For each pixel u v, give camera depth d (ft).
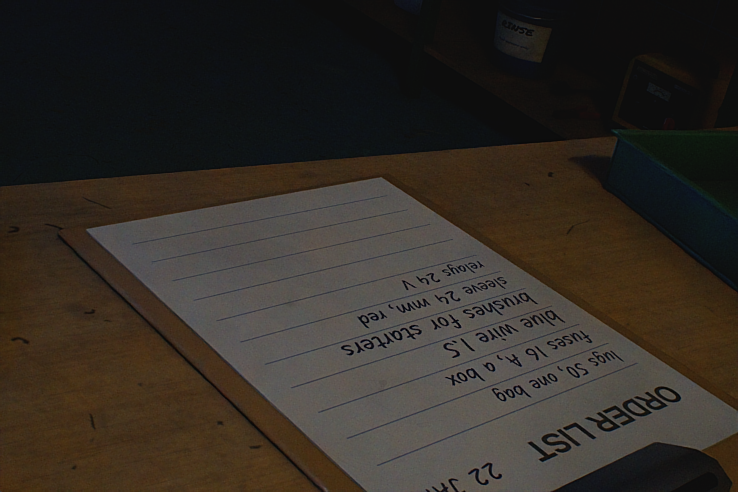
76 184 2.045
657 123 9.241
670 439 1.658
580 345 1.850
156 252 1.850
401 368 1.686
